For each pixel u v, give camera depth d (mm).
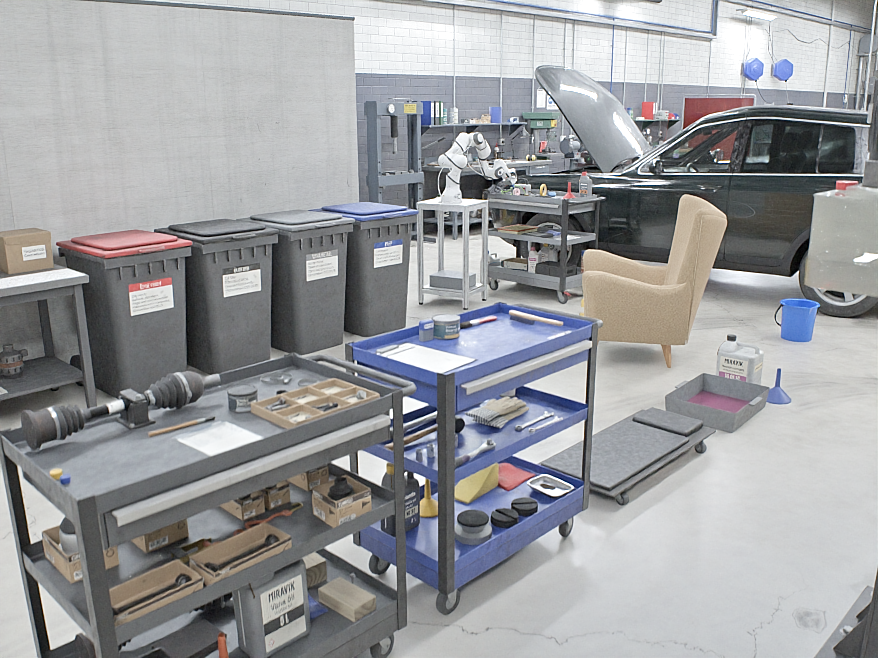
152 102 5059
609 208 7237
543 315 3062
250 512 2240
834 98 20934
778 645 2473
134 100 4972
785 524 3203
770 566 2909
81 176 4824
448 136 10728
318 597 2428
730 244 6706
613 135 7860
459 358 2625
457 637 2547
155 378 4706
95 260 4369
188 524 2206
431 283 6839
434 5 10107
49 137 4644
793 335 5687
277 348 5617
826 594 2729
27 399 4678
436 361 2596
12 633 2554
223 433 2014
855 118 6118
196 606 1837
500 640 2530
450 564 2532
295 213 5602
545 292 7268
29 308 4745
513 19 11226
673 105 14852
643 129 14184
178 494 1721
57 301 4860
